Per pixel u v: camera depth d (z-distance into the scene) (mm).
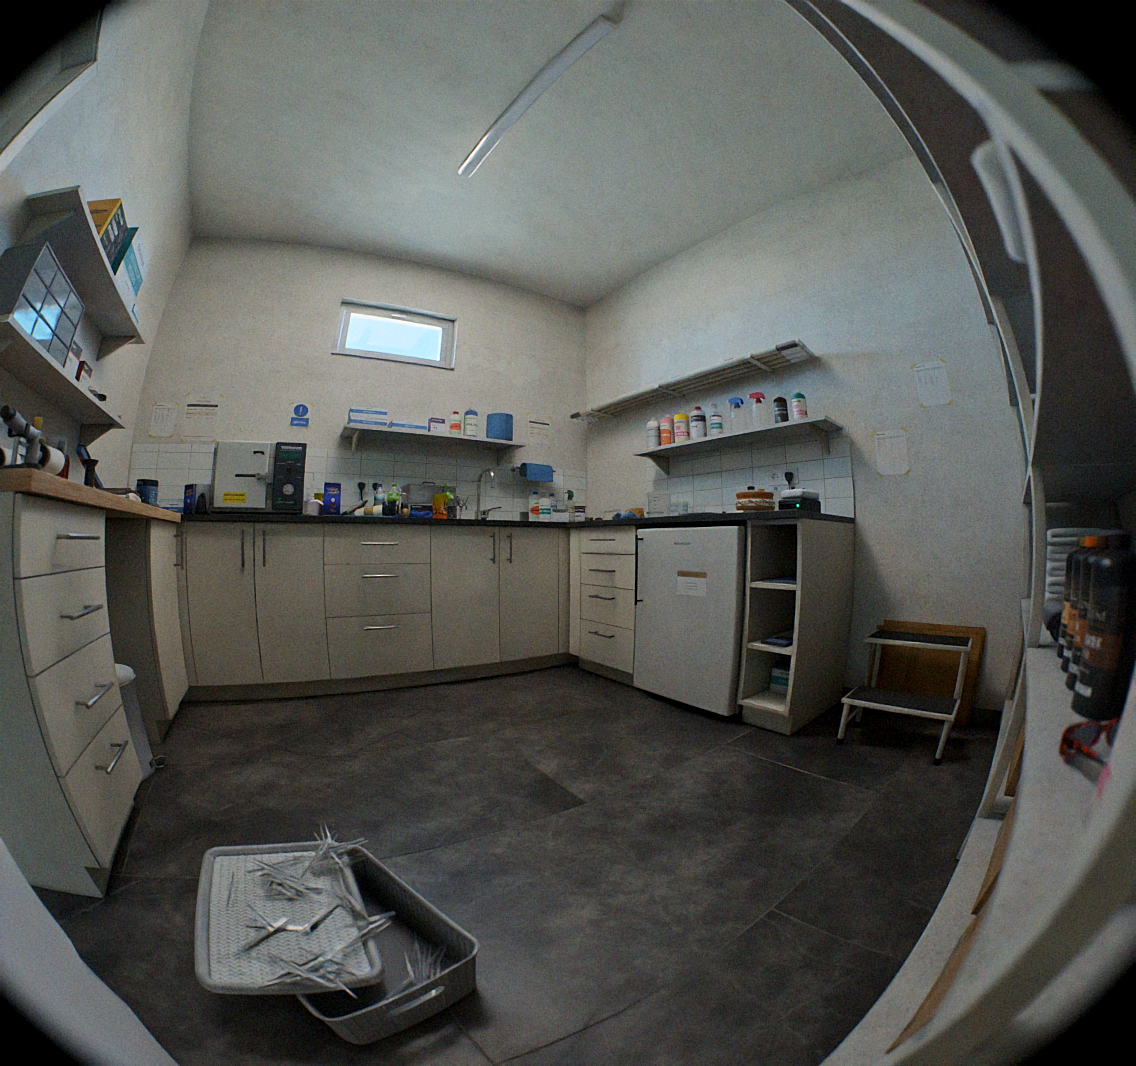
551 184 1828
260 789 968
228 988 220
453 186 1804
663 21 653
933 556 1399
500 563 2290
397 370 2542
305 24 484
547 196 1936
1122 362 129
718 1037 282
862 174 1305
